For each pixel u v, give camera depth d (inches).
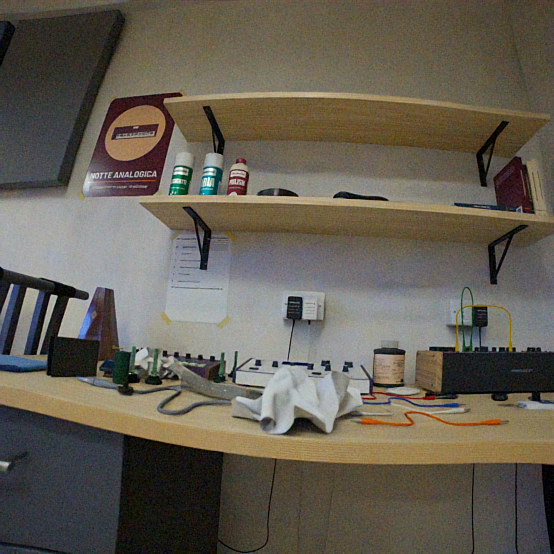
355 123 40.29
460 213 31.51
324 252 41.67
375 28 49.84
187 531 23.51
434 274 39.70
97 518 14.37
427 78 46.47
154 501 18.08
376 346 38.51
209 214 37.83
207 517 28.94
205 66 50.88
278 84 48.40
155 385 23.56
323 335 39.42
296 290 40.94
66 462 15.17
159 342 41.07
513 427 14.67
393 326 38.83
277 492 35.59
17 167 46.76
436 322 38.38
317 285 40.83
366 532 33.42
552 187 39.67
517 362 26.52
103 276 43.90
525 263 38.69
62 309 32.39
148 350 28.40
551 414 17.33
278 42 50.71
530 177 33.07
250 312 40.86
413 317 38.81
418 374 32.15
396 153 43.86
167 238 44.16
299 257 41.83
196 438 13.98
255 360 31.58
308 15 51.85
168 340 41.02
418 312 38.88
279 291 41.11
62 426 15.64
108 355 34.81
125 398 17.69
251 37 51.61
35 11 57.07
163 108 49.52
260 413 15.67
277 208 34.81
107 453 15.12
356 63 48.19
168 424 14.23
